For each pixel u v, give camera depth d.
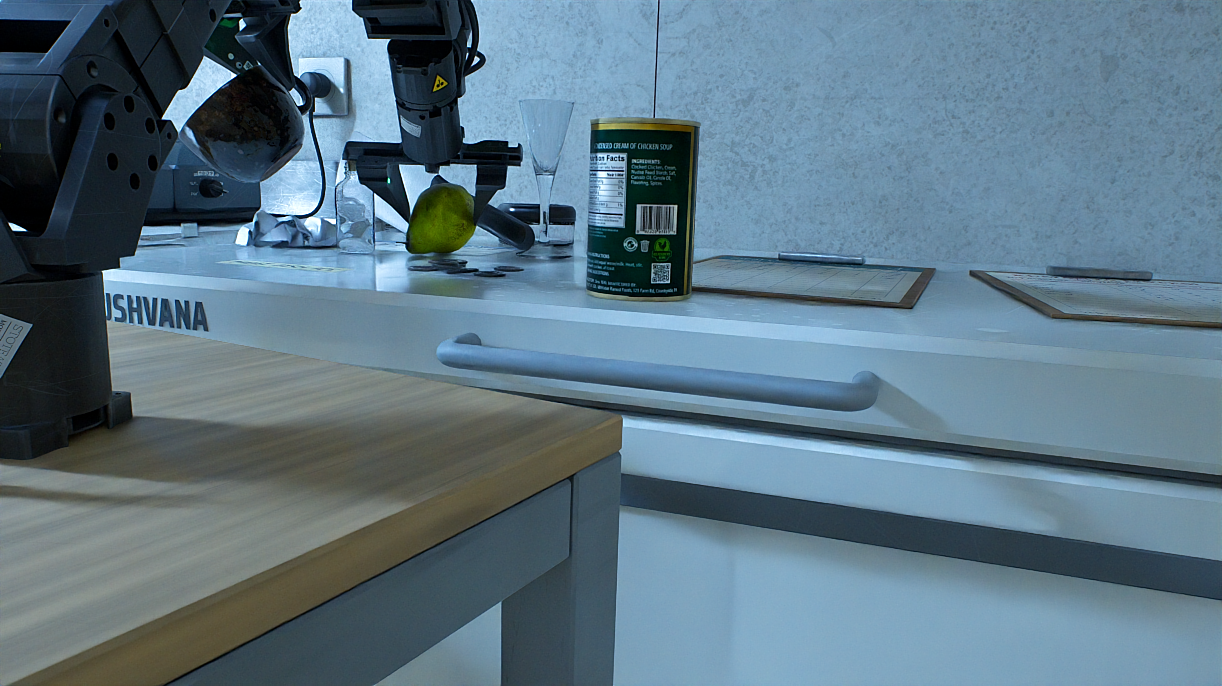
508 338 0.584
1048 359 0.477
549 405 0.372
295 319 0.640
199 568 0.211
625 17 1.158
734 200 1.151
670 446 0.563
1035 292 0.709
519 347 0.583
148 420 0.332
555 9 1.188
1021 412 0.485
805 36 1.087
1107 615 0.492
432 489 0.268
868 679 0.545
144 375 0.403
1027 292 0.708
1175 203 0.985
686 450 0.559
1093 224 1.016
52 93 0.282
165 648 0.188
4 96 0.282
